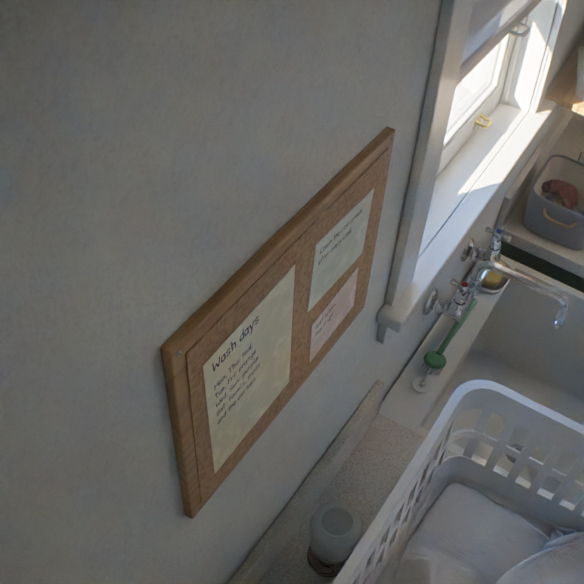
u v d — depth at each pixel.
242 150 0.564
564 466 1.814
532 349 1.961
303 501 1.229
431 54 0.853
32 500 0.513
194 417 0.678
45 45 0.339
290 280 0.737
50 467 0.517
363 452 1.409
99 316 0.493
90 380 0.517
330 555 1.138
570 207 1.951
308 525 1.296
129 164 0.447
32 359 0.445
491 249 1.596
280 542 1.221
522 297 1.882
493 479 1.333
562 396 1.970
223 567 1.054
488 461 1.312
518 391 1.975
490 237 1.916
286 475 1.130
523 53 1.535
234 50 0.489
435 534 1.269
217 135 0.522
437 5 0.796
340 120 0.704
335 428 1.282
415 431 1.488
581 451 1.172
